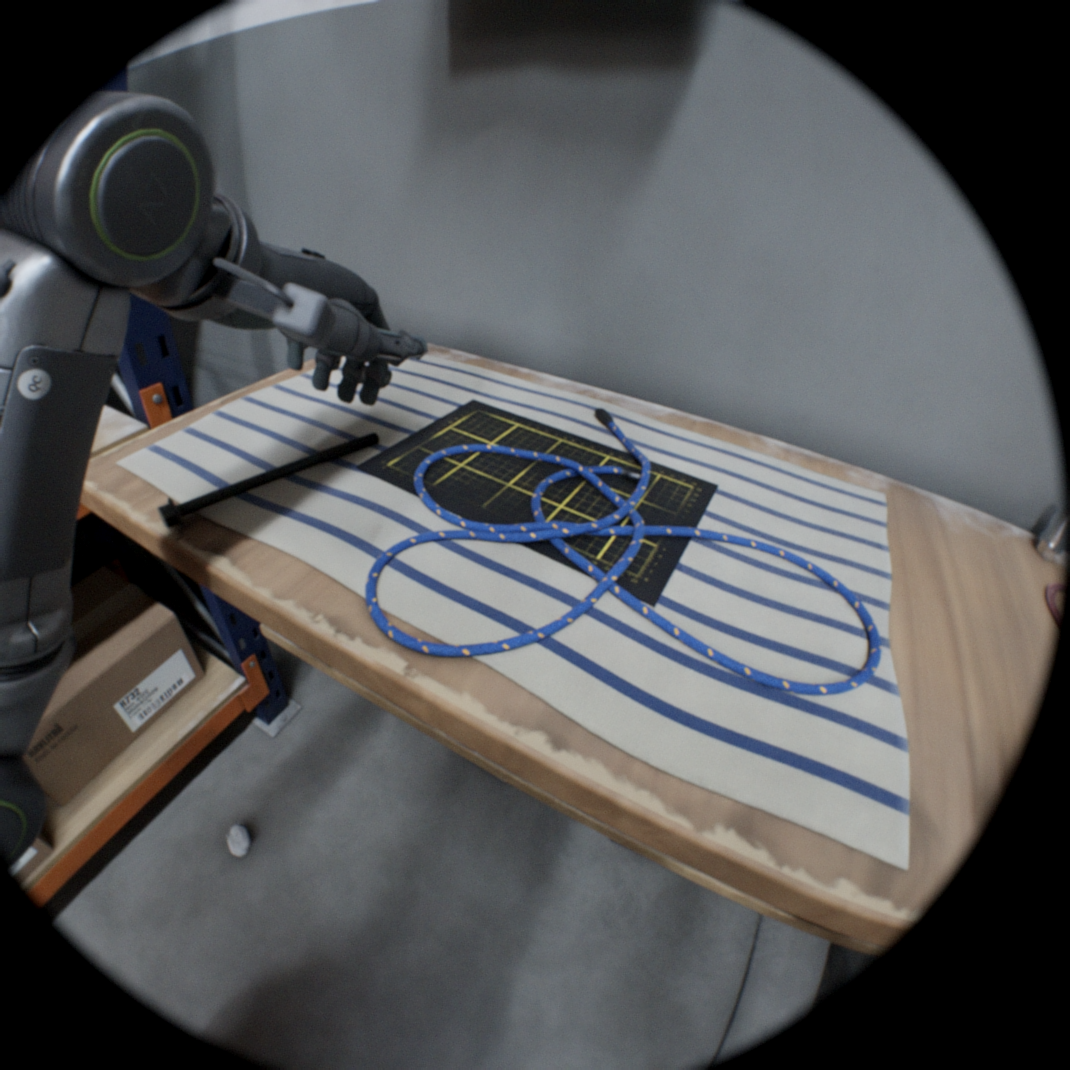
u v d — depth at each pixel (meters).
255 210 0.727
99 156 0.141
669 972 0.831
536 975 0.828
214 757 1.108
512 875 0.965
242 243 0.230
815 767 0.245
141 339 0.620
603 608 0.328
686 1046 0.724
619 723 0.263
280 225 0.719
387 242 0.649
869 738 0.258
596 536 0.382
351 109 0.570
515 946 0.865
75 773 0.808
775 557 0.378
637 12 0.386
